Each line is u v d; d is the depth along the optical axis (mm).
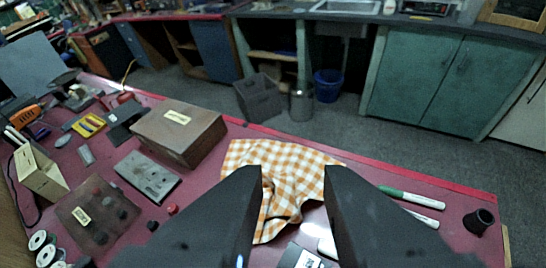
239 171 117
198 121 522
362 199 86
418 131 1560
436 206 352
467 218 324
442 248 57
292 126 1772
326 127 1715
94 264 58
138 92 838
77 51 2764
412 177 415
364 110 1727
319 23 1462
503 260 271
